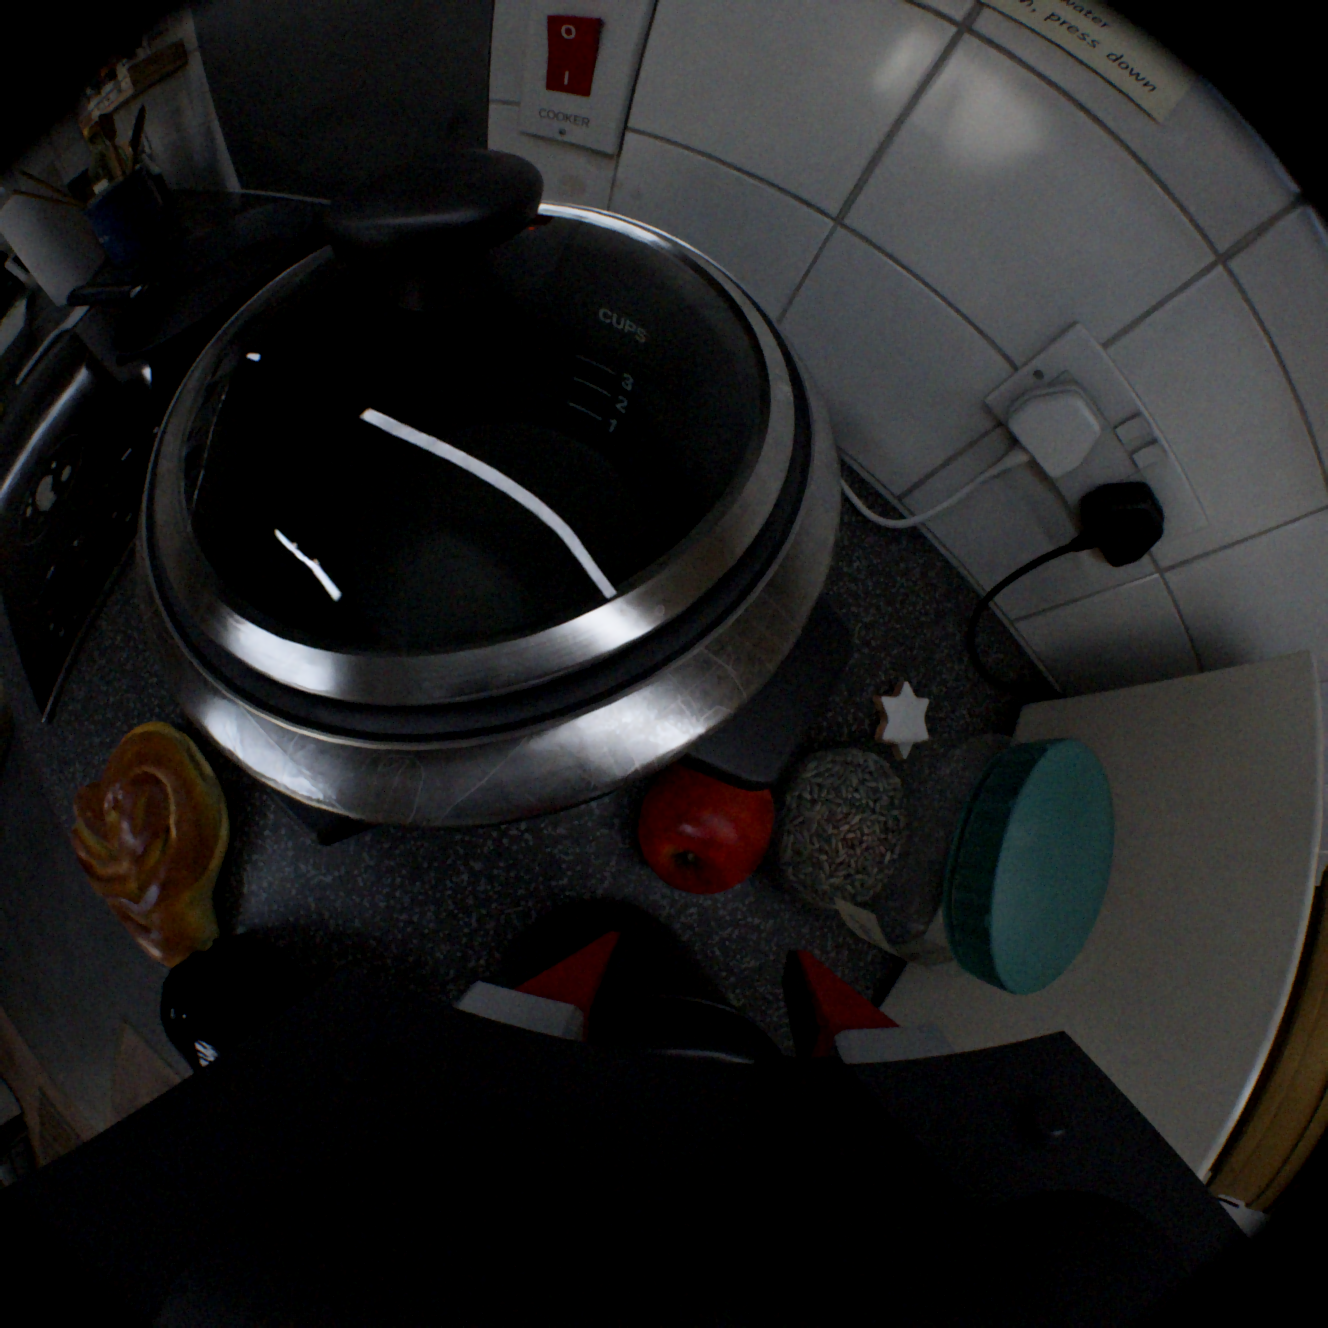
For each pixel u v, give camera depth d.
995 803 0.115
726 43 0.079
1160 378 0.105
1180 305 0.066
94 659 0.189
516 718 0.087
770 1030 0.246
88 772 0.177
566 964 0.081
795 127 0.119
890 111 0.085
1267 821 0.075
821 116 0.106
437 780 0.091
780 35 0.065
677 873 0.204
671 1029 0.115
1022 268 0.121
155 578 0.072
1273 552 0.093
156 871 0.153
